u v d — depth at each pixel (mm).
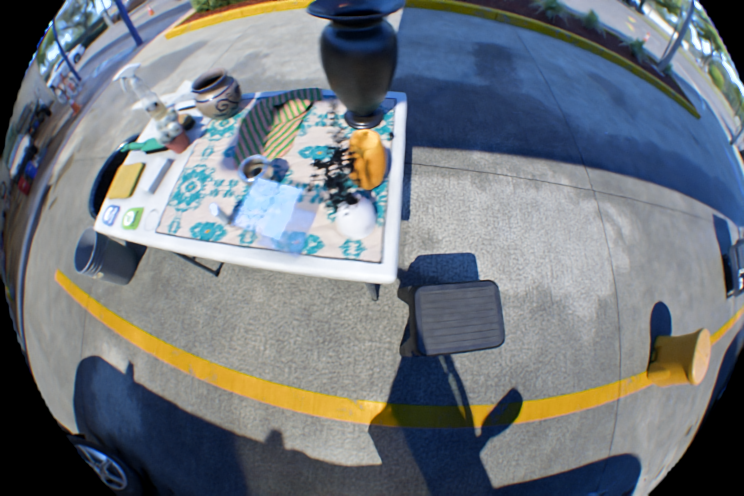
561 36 2527
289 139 584
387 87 487
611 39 2918
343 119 617
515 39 2354
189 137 611
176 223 484
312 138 588
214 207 422
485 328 752
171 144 534
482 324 757
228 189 524
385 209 498
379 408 889
